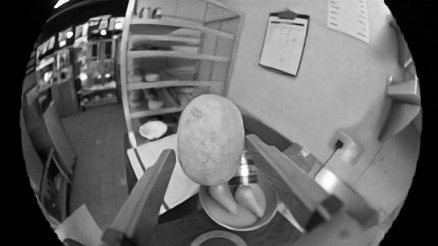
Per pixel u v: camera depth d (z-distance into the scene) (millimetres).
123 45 366
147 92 793
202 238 209
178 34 874
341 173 339
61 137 559
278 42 486
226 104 100
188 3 795
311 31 359
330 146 384
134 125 774
